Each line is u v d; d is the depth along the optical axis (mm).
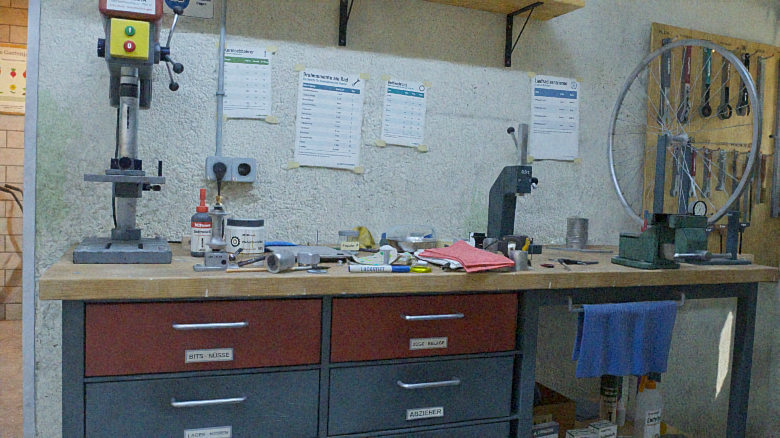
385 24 2040
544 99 2272
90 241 1513
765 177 2637
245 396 1294
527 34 2238
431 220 2143
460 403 1510
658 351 1678
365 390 1418
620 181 2431
